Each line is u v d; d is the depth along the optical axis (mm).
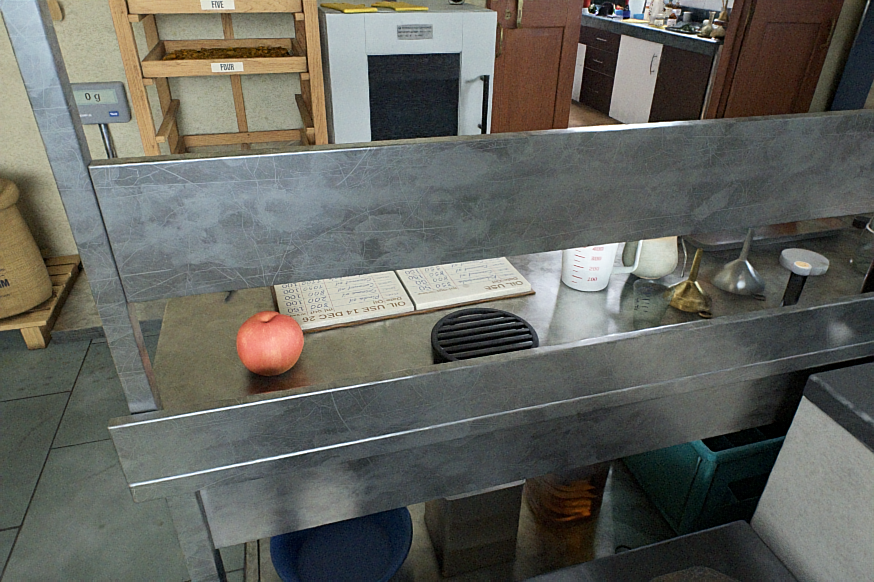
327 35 1999
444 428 694
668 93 4555
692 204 663
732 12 3102
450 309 910
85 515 1576
